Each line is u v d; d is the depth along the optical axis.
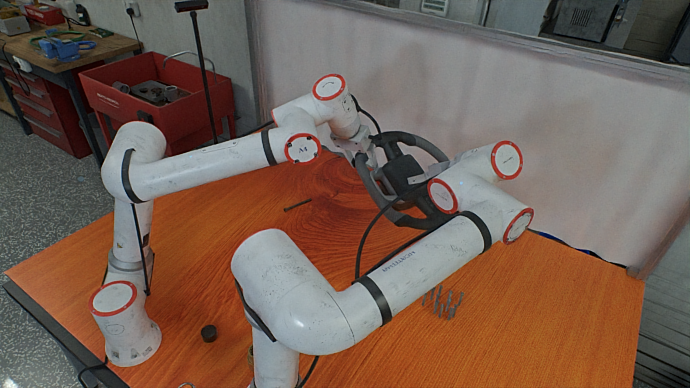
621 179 1.424
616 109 1.330
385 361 1.222
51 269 1.443
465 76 1.546
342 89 0.939
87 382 1.849
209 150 0.889
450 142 1.723
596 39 3.275
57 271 1.437
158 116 2.240
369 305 0.619
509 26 1.945
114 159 0.903
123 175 0.876
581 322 1.357
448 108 1.645
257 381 0.845
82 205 2.906
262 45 2.029
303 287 0.621
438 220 1.182
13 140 3.526
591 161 1.453
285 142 0.878
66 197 2.967
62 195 2.982
